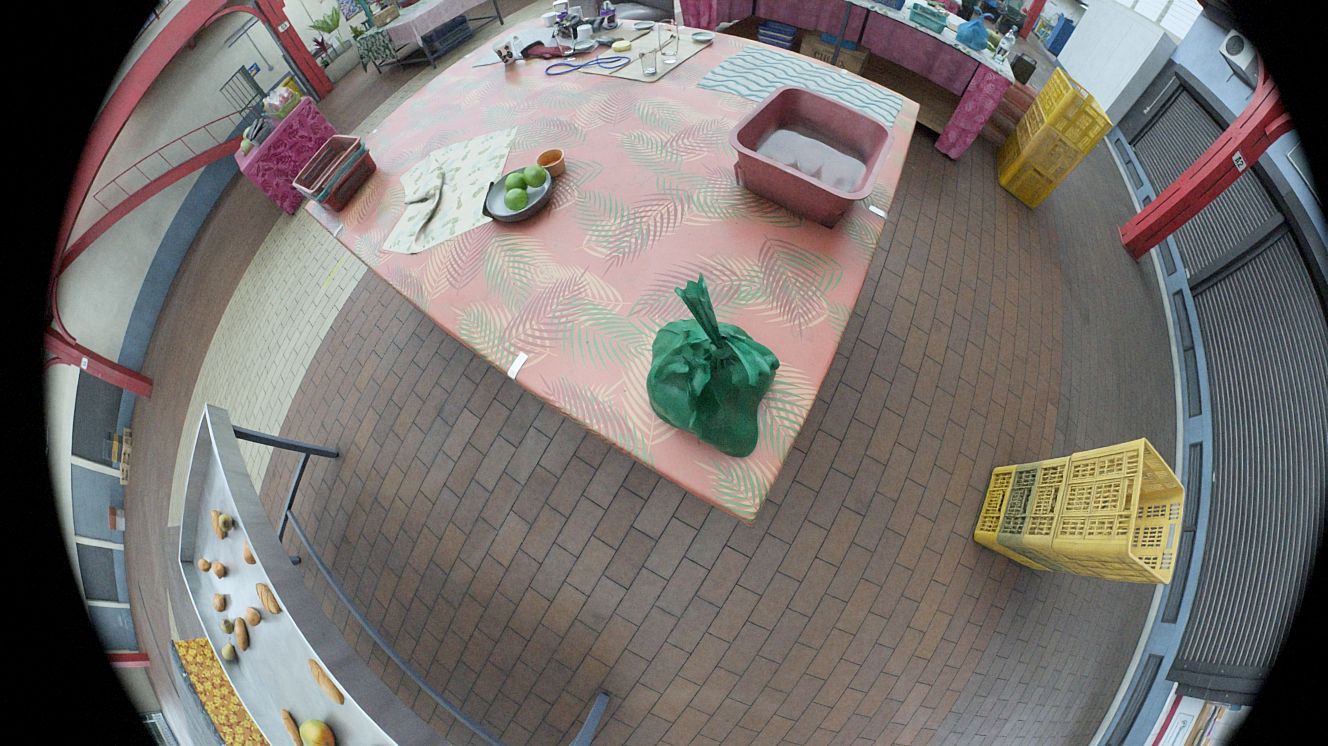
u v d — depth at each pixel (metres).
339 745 0.369
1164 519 0.569
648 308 0.675
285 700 0.375
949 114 2.092
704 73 0.940
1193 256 1.331
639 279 0.694
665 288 0.687
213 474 0.608
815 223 0.738
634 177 0.780
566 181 0.782
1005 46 1.127
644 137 0.828
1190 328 1.387
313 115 1.722
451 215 0.763
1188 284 1.419
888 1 1.451
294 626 0.429
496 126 0.879
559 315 0.672
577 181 0.781
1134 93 1.755
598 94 0.907
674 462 0.592
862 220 0.745
